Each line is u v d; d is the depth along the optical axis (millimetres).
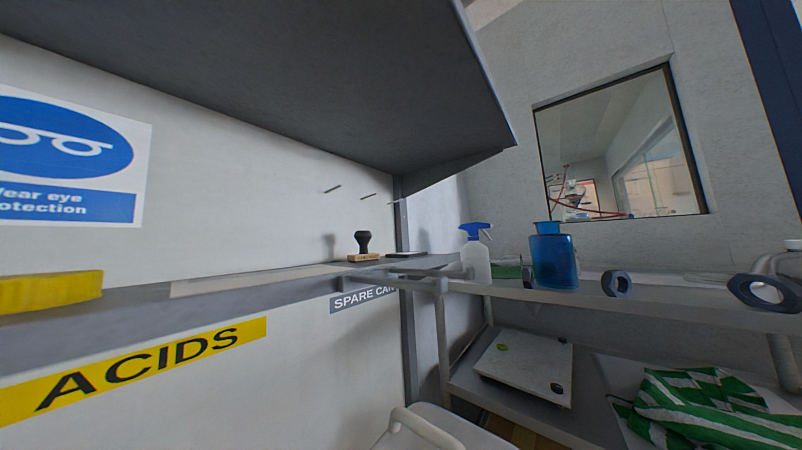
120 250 179
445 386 487
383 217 460
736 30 555
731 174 545
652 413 358
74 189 166
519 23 896
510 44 913
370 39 164
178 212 210
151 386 183
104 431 163
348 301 358
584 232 718
